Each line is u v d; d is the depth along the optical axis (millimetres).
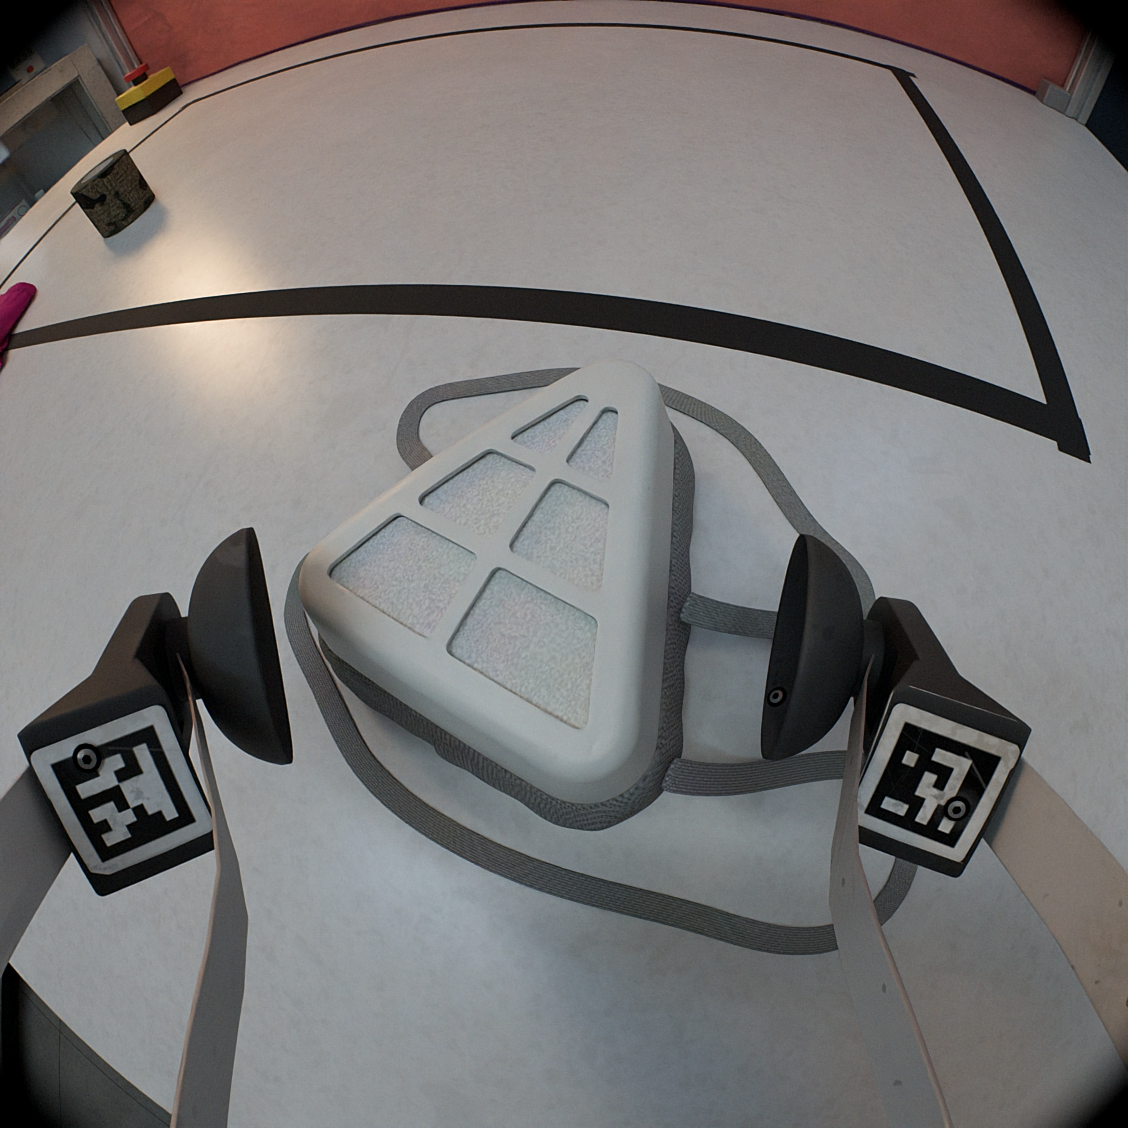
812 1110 79
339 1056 92
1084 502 127
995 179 204
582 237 183
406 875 110
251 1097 86
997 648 115
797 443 142
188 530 150
